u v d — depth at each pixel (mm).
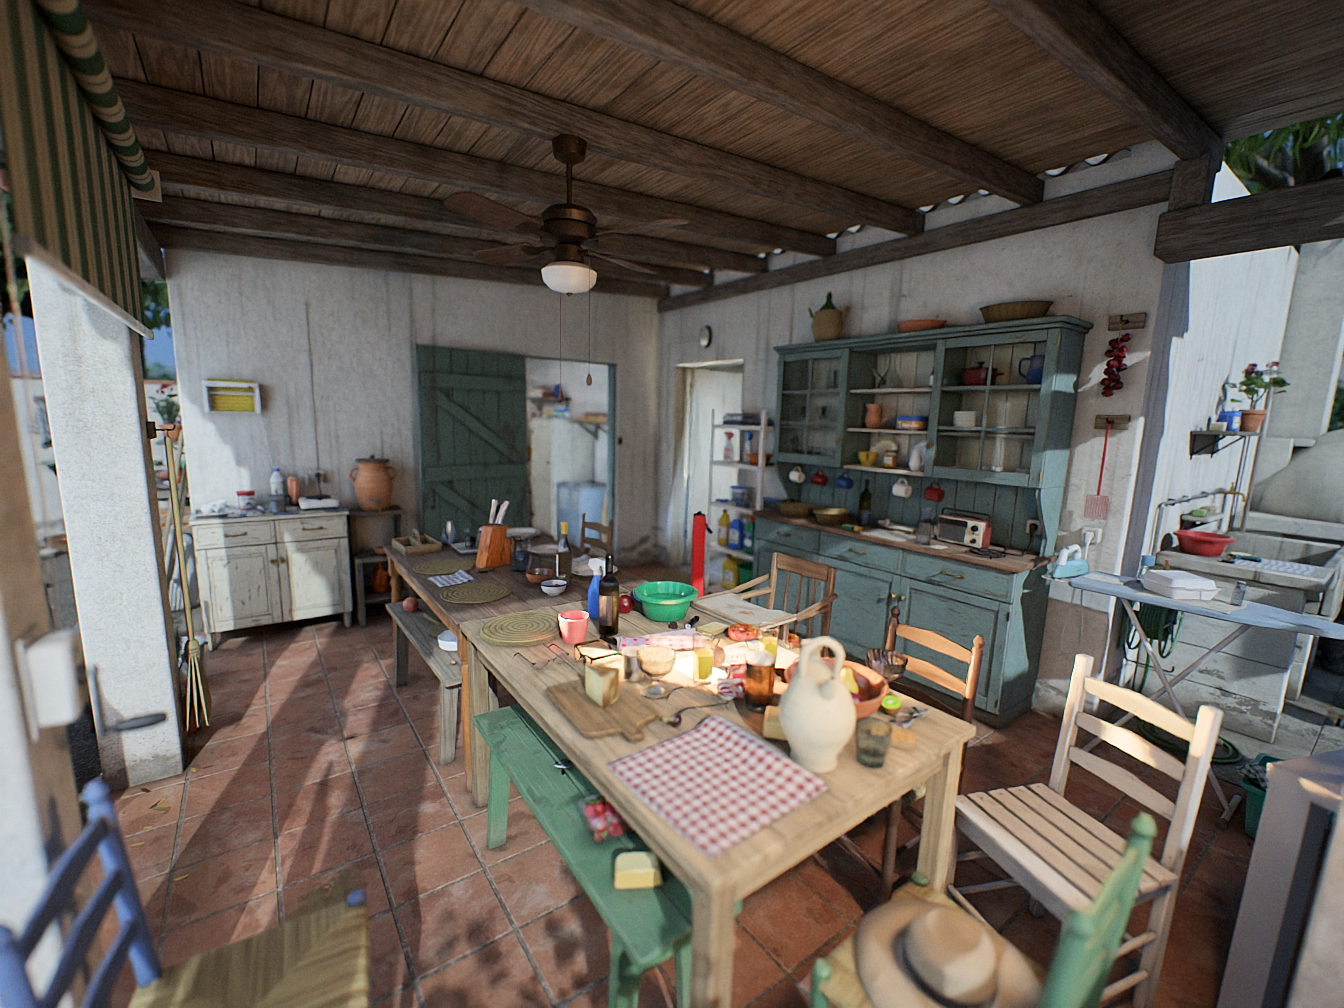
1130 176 2669
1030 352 3055
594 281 2219
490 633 2020
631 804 1201
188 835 2060
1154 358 2705
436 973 1582
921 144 2300
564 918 1769
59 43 1268
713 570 5883
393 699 3083
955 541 3227
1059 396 2776
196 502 3797
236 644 3727
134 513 2200
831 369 4105
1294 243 2238
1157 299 2626
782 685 1738
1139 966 1515
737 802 1194
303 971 1120
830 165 2717
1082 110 2215
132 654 2256
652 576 5559
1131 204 2626
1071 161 2708
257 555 3668
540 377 8210
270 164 2581
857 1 1580
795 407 4256
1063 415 2837
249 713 2895
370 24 1638
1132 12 1639
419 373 4328
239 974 1108
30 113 1086
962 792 2431
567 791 1680
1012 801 1688
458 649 2254
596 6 1443
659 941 1206
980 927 1148
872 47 1793
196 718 2460
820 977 1132
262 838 2058
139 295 2118
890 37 1744
